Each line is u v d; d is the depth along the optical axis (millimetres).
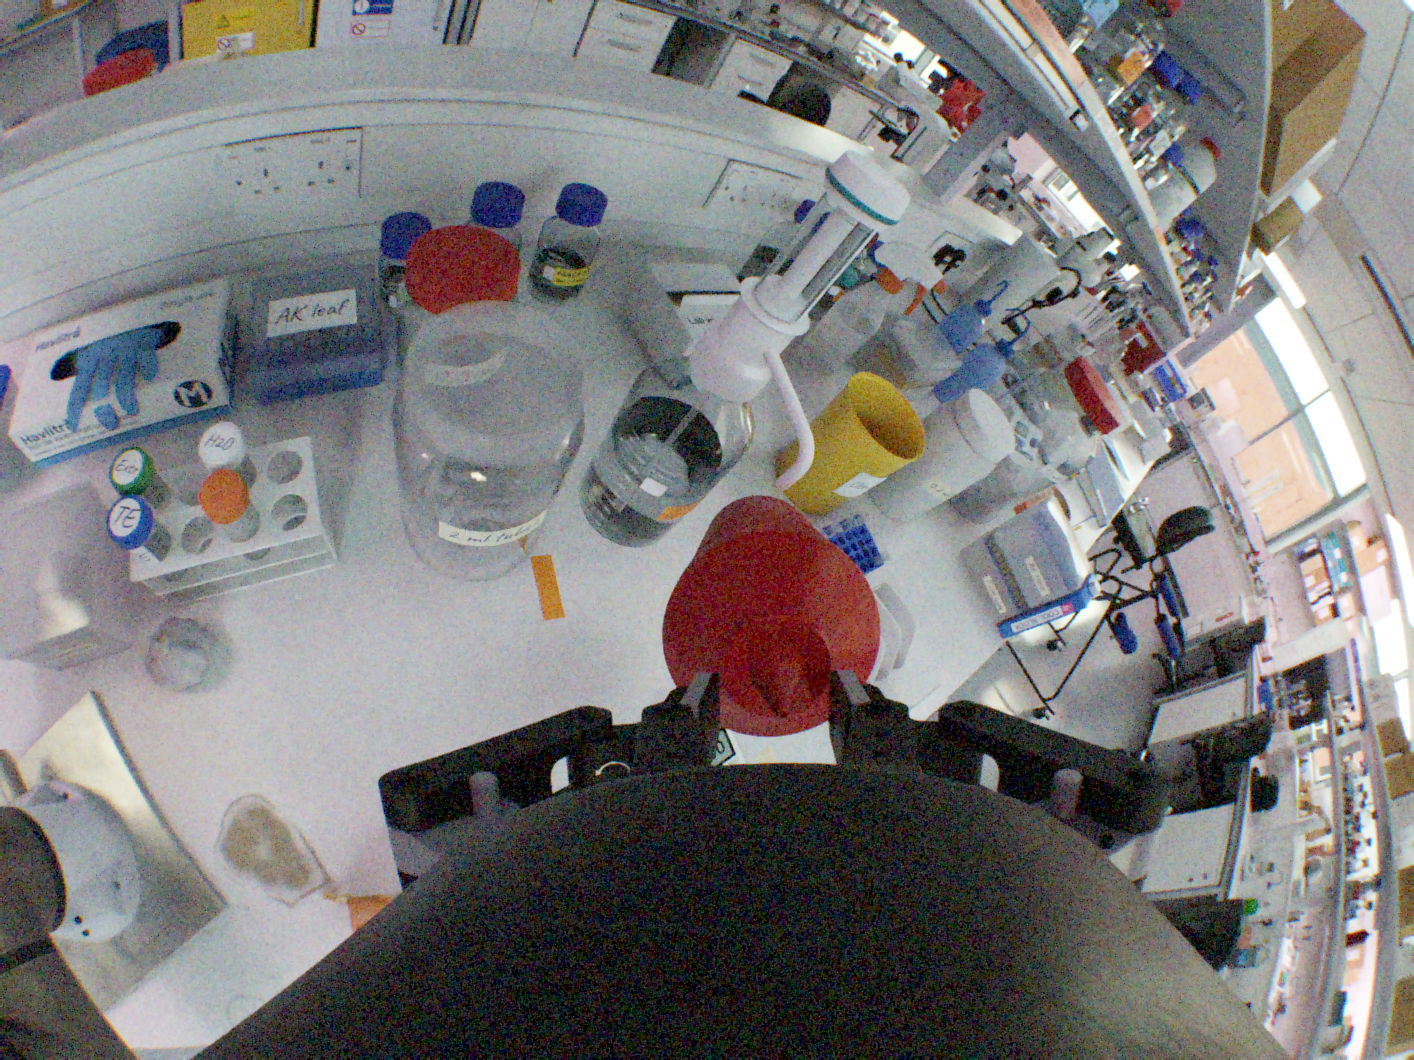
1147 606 3231
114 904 151
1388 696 828
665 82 544
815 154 616
